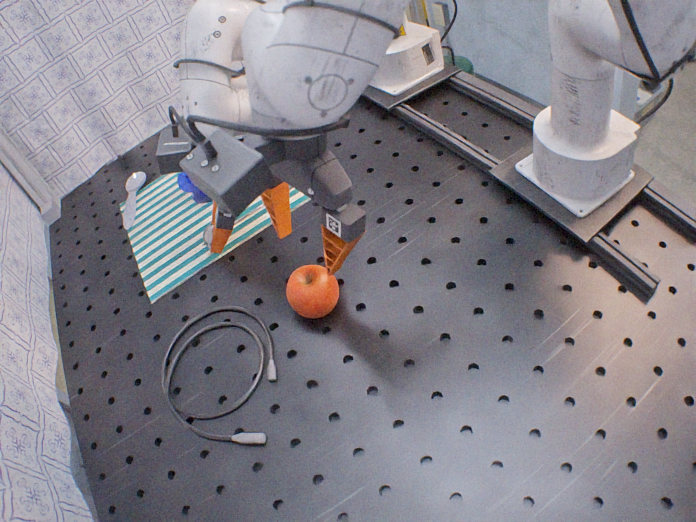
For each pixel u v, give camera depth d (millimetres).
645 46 282
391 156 730
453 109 769
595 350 451
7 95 760
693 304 440
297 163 401
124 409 561
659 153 1650
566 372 447
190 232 739
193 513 452
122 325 656
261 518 435
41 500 404
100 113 913
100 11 777
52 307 2044
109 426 549
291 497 443
